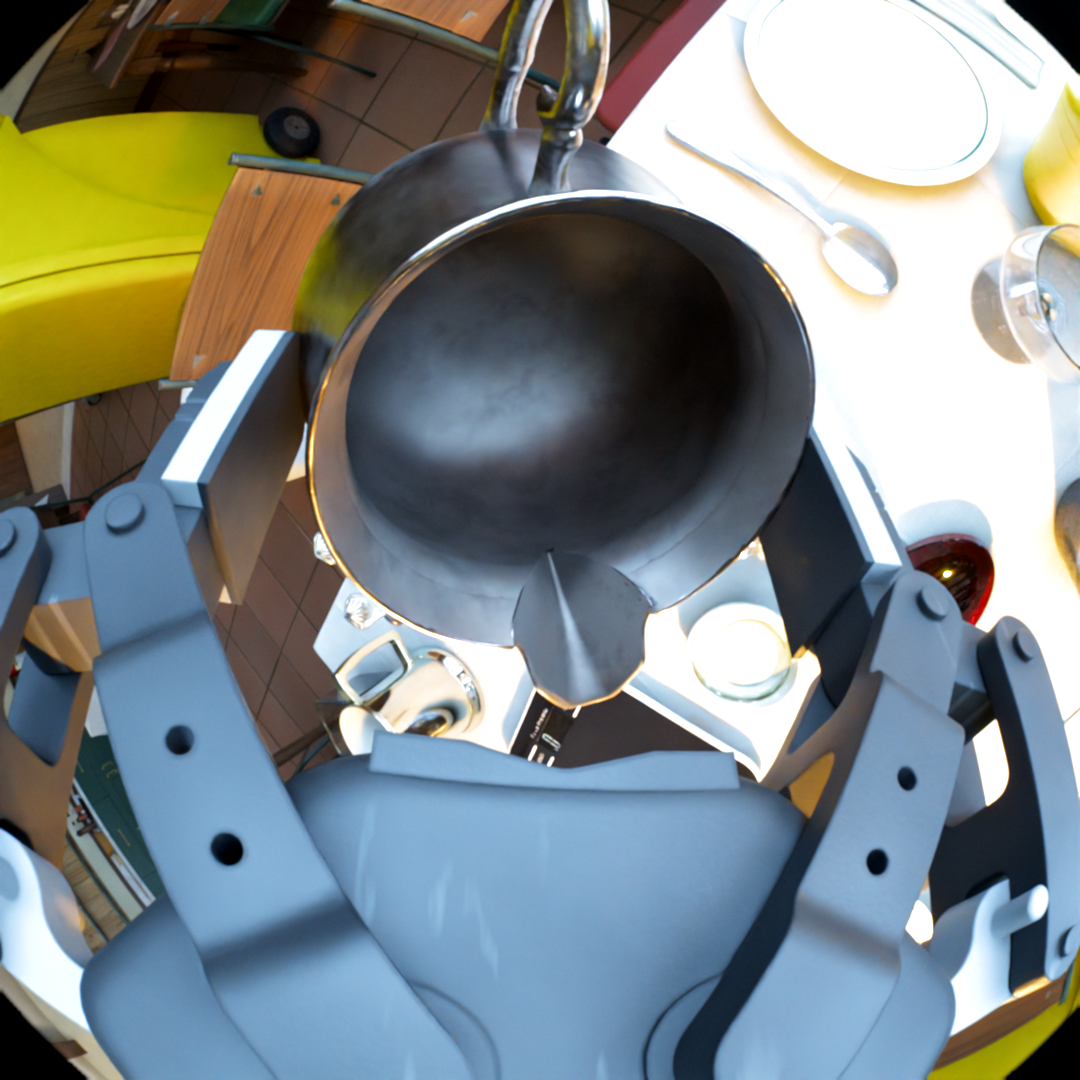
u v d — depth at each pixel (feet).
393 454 0.440
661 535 0.356
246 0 2.856
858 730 0.165
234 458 0.229
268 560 6.996
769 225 1.225
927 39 0.748
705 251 0.240
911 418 1.202
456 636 0.314
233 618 7.989
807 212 1.128
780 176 1.165
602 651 0.370
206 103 5.512
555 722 1.940
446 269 0.404
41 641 0.178
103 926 8.991
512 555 0.386
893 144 0.966
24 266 2.429
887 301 1.146
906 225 1.054
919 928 1.452
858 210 1.102
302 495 6.270
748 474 0.324
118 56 2.579
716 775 0.168
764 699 1.544
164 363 5.405
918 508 1.251
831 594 0.261
